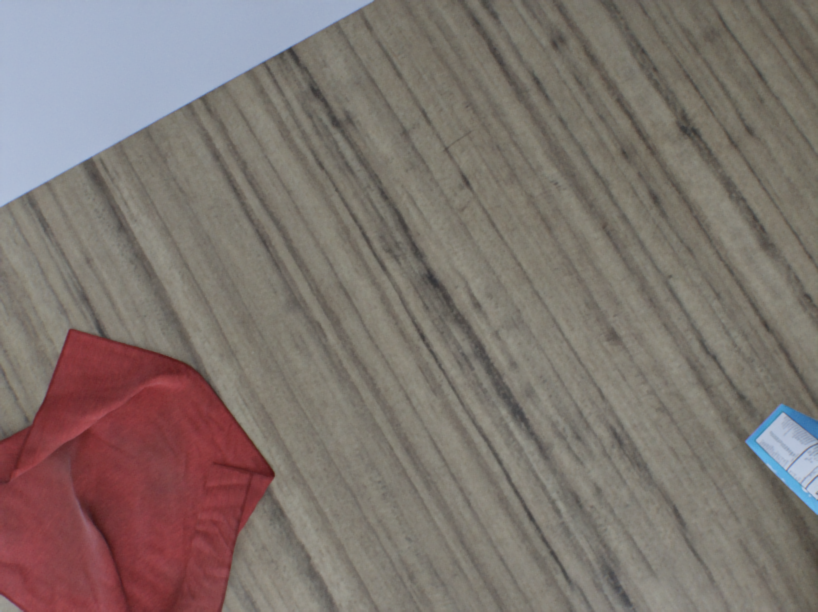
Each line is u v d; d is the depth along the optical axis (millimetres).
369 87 702
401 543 649
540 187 690
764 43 708
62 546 647
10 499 652
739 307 676
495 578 645
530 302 676
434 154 694
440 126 697
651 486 655
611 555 648
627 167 692
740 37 709
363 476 656
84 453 649
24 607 641
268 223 685
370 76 704
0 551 647
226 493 651
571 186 690
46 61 527
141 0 522
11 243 683
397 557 647
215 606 640
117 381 663
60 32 506
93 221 686
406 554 648
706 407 664
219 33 617
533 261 681
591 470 657
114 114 645
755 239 684
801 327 673
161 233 684
